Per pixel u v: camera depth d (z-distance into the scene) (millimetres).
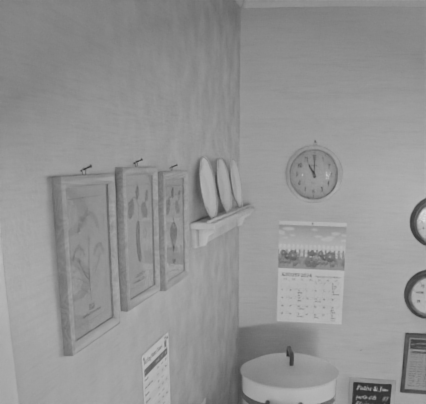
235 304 2580
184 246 1669
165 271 1491
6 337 792
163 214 1447
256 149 2439
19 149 814
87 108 1017
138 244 1309
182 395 1798
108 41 1076
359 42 2245
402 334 2578
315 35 2263
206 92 1836
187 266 1693
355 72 2282
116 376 1253
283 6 2242
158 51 1359
